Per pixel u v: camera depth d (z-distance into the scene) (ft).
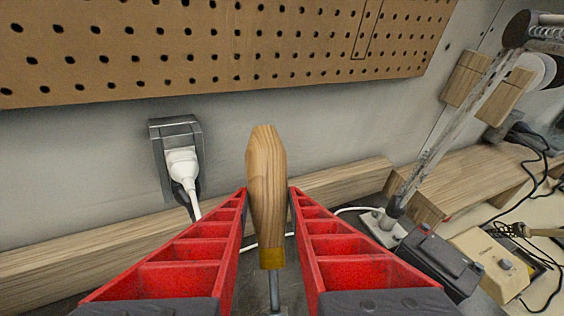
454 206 1.938
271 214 0.509
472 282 1.285
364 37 1.176
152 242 1.253
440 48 1.599
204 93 0.986
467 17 1.545
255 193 0.519
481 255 1.925
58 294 1.175
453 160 2.449
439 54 1.629
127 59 0.806
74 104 0.886
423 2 1.213
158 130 0.972
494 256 1.930
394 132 1.928
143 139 1.071
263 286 1.376
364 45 1.203
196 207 0.850
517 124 2.515
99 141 0.996
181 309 0.229
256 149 0.534
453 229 2.491
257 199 0.516
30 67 0.713
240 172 1.440
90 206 1.141
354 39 1.157
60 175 1.004
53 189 1.023
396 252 1.494
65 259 1.080
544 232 1.962
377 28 1.179
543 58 1.705
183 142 0.992
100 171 1.068
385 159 1.960
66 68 0.750
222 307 0.255
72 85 0.781
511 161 2.575
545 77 1.714
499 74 0.952
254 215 0.521
